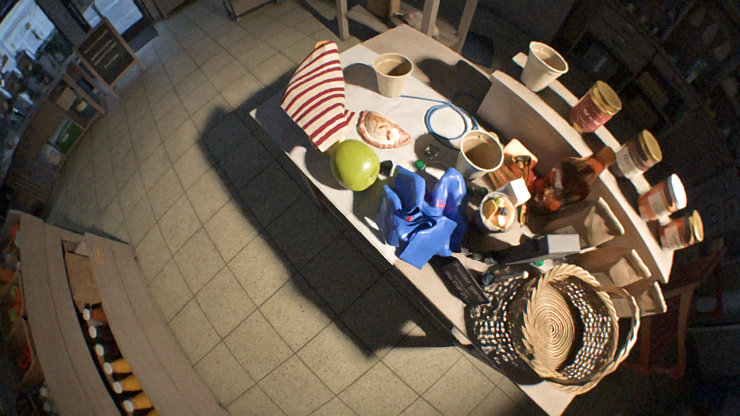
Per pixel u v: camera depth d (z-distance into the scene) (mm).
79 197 1348
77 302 620
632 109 1488
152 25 2247
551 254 298
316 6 1954
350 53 636
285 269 1193
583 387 275
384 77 504
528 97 416
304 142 539
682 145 1068
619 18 990
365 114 550
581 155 376
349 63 621
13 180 796
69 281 616
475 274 448
